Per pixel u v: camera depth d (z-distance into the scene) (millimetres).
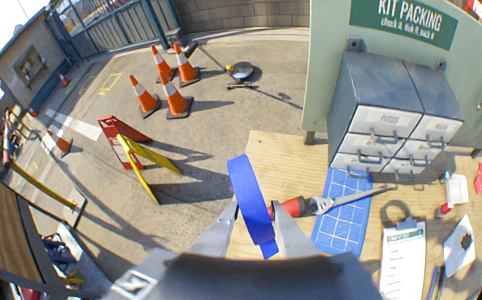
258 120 1691
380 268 245
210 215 1292
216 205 1328
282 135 637
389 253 254
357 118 232
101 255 1245
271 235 153
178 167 1643
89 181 1859
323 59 327
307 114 458
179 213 1367
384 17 197
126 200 1570
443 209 169
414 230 237
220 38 2863
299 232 100
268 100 1797
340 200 407
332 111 377
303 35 2300
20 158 3165
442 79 147
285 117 1614
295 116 1584
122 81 3081
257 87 1952
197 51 2822
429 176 288
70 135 2662
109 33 3715
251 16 2664
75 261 1118
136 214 1452
